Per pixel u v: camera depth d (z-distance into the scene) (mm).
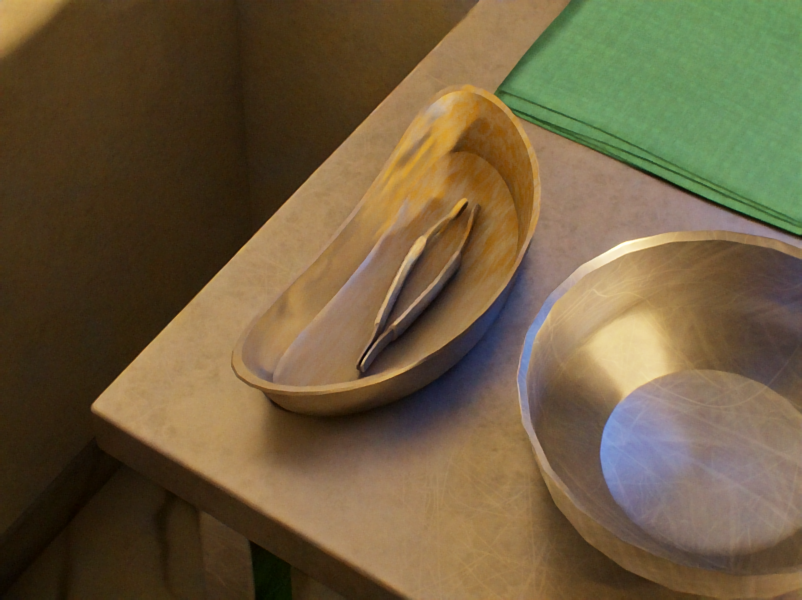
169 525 2027
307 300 1044
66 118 1674
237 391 1031
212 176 1960
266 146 1972
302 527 978
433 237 1091
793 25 1198
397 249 1089
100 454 2016
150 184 1857
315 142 1916
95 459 2011
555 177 1131
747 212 1112
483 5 1223
